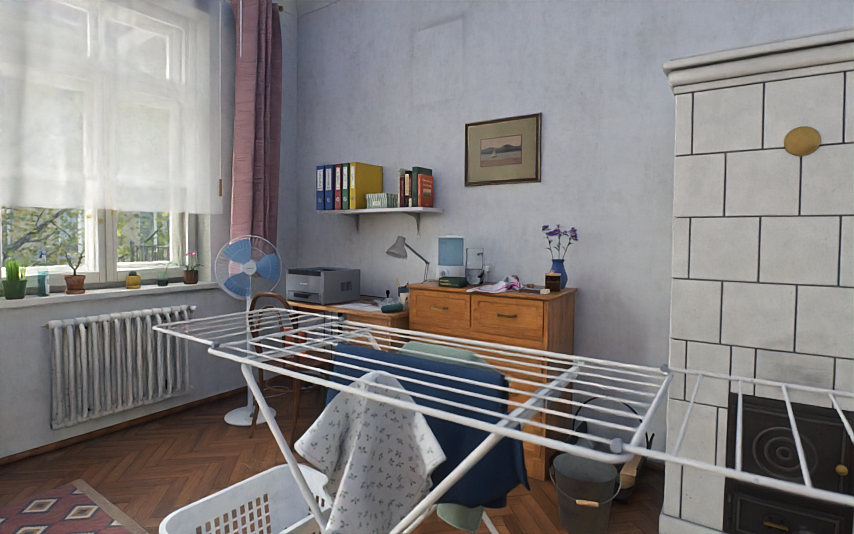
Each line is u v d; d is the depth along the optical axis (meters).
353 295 3.232
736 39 2.184
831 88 1.538
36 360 2.514
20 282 2.416
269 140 3.352
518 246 2.842
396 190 3.365
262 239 3.320
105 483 2.239
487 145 2.922
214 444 2.681
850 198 1.519
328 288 3.036
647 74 2.408
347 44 3.605
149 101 2.929
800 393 1.605
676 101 1.804
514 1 2.815
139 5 2.884
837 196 1.538
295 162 3.960
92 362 2.675
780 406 1.636
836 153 1.536
